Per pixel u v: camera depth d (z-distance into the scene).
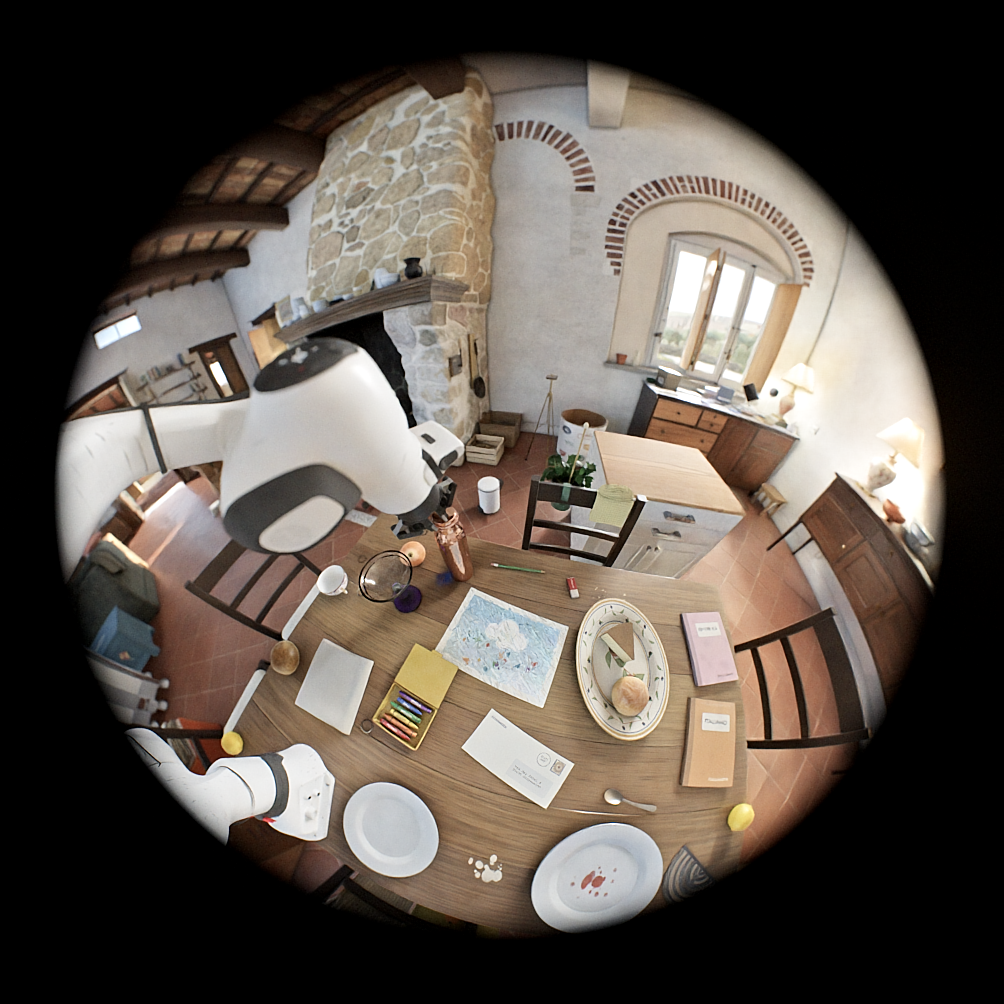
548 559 0.671
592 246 1.338
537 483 0.721
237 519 0.093
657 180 0.721
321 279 1.346
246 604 1.093
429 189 0.838
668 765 0.237
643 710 0.331
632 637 0.426
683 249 1.137
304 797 0.149
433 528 0.391
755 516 1.669
